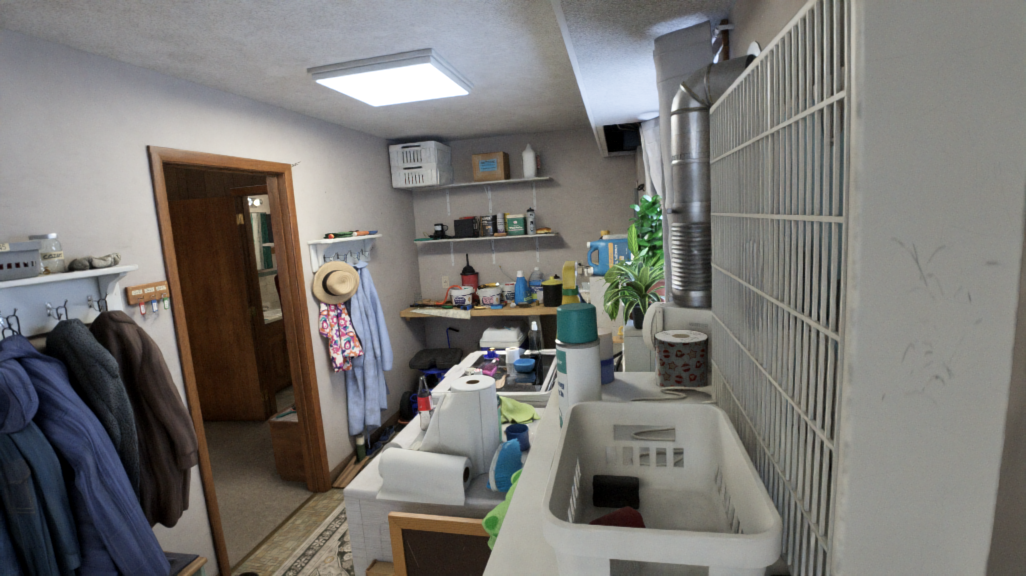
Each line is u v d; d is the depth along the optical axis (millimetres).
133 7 1443
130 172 1910
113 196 1839
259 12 1566
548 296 4026
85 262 1600
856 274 315
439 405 1526
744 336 606
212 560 2229
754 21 958
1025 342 328
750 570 375
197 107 2239
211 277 4207
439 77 2273
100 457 1486
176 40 1725
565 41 1296
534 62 2313
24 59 1536
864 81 297
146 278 1970
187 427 1804
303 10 1580
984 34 278
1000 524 351
